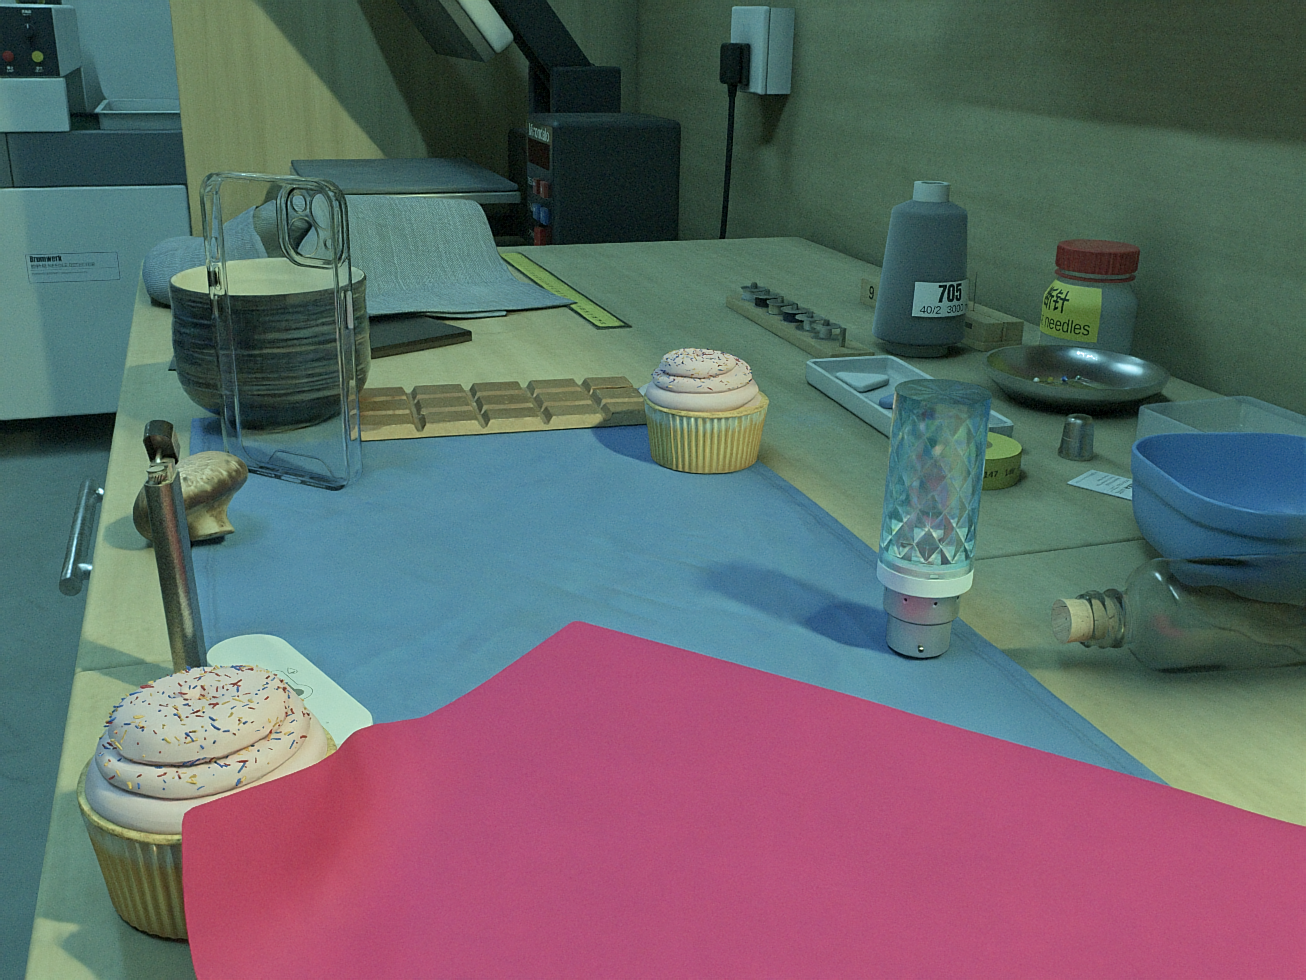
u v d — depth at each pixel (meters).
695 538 0.553
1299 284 0.743
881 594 0.502
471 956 0.304
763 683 0.432
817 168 1.309
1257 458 0.561
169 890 0.301
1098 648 0.465
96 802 0.301
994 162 1.017
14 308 2.929
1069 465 0.659
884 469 0.647
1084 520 0.586
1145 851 0.349
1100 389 0.722
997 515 0.589
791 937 0.313
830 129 1.274
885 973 0.301
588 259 1.188
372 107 1.725
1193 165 0.814
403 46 1.712
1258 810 0.371
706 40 1.557
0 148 2.814
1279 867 0.344
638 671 0.438
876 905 0.325
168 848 0.294
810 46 1.299
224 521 0.531
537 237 1.383
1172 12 0.819
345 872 0.325
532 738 0.396
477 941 0.309
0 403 2.986
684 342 0.892
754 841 0.349
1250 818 0.366
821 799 0.368
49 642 2.179
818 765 0.385
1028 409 0.753
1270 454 0.561
